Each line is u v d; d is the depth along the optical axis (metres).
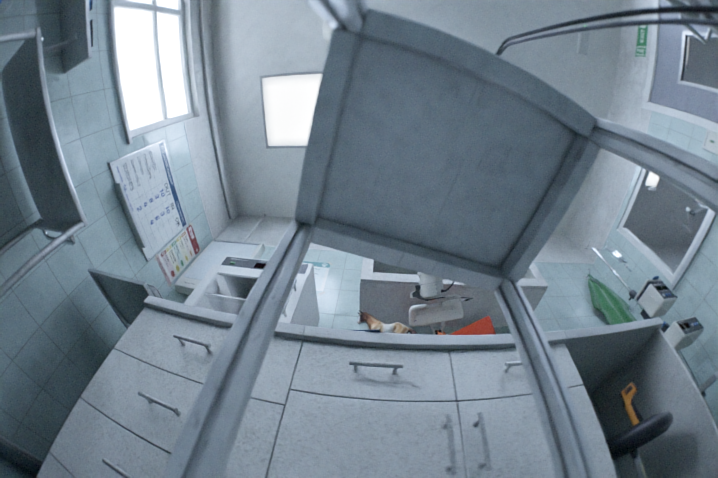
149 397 0.421
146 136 1.148
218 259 1.660
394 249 0.457
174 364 0.547
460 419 0.467
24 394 0.383
